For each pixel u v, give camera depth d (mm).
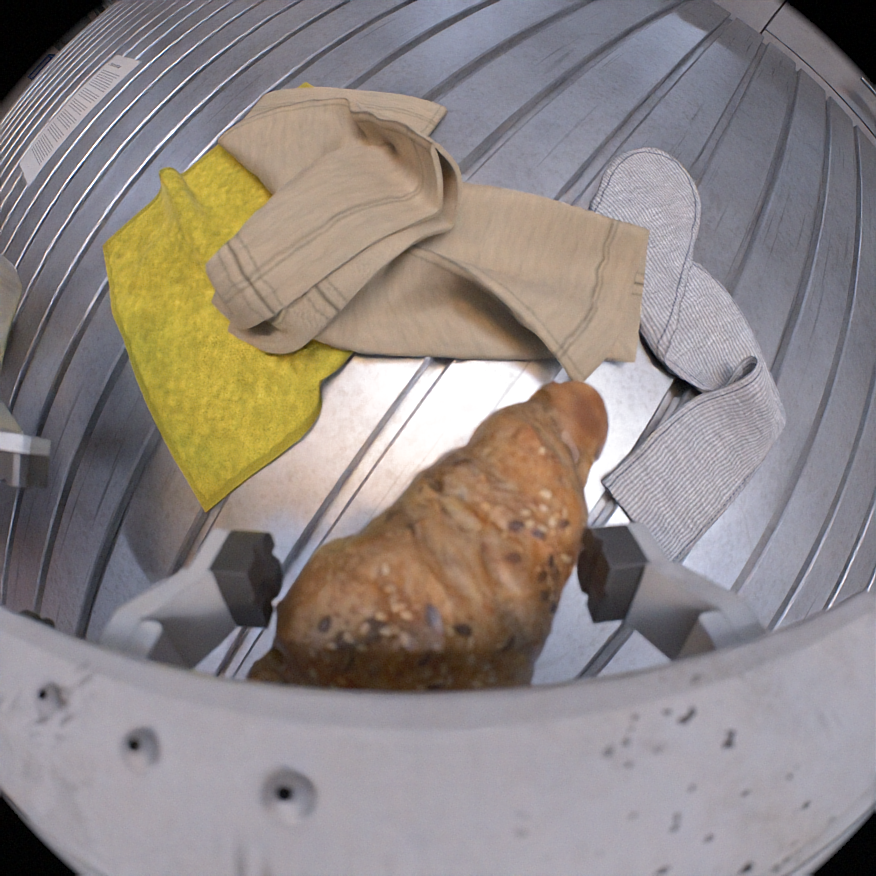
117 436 196
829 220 196
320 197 148
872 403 197
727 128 197
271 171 167
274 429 191
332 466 196
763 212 202
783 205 196
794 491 198
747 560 198
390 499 196
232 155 180
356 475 208
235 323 173
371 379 196
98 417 205
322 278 153
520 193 179
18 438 72
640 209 190
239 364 194
